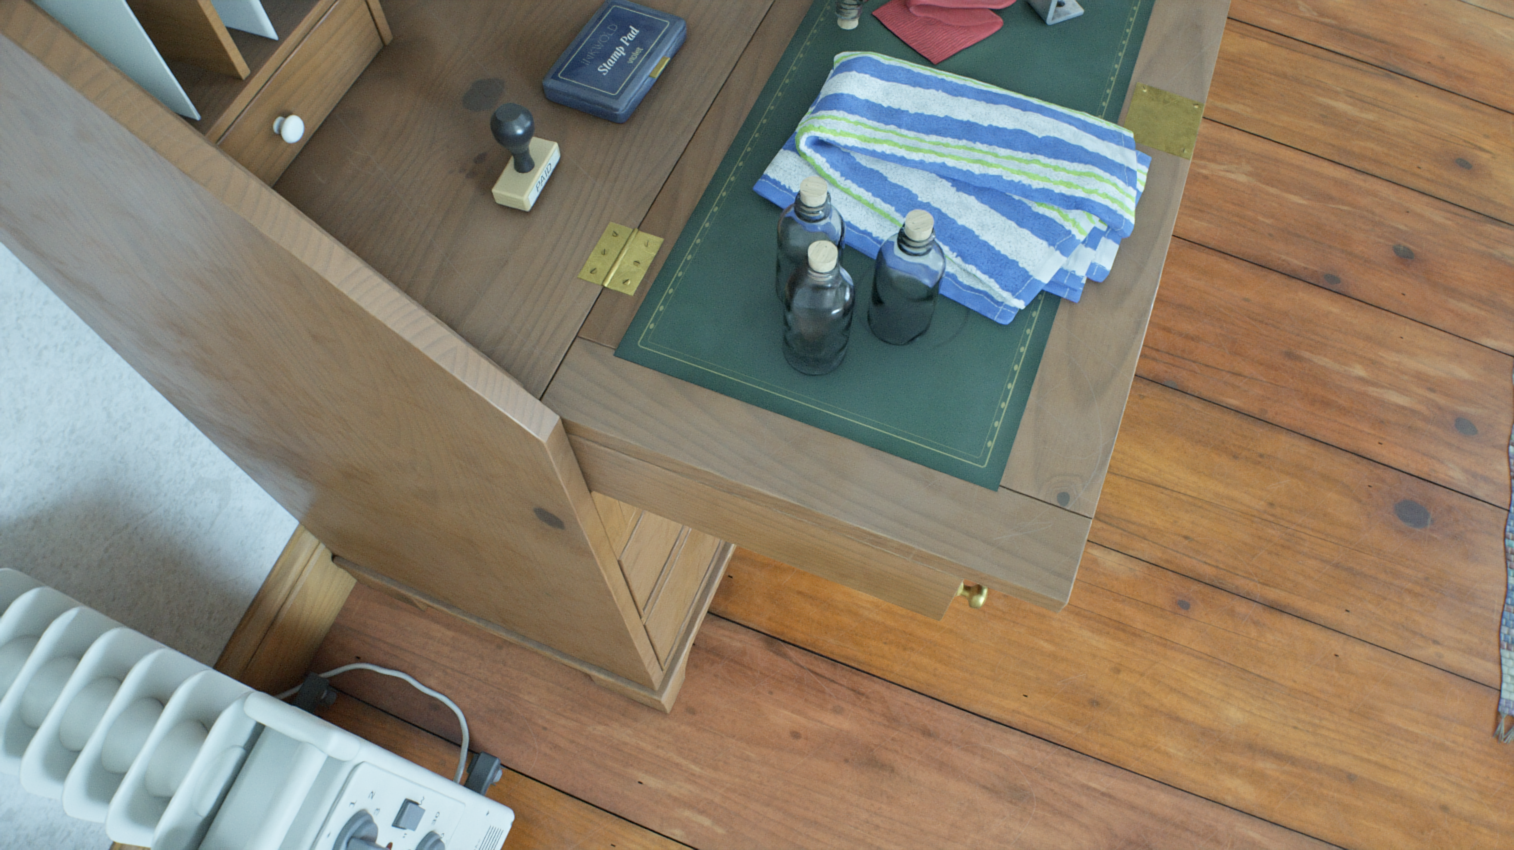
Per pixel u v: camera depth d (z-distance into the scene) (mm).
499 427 597
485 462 668
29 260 681
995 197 647
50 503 830
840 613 1344
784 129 700
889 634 1333
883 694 1300
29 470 797
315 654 1316
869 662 1317
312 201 676
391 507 898
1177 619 1340
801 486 590
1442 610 1343
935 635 1332
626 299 642
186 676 747
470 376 560
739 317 636
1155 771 1257
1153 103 716
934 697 1298
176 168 456
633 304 640
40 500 818
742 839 1225
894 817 1236
